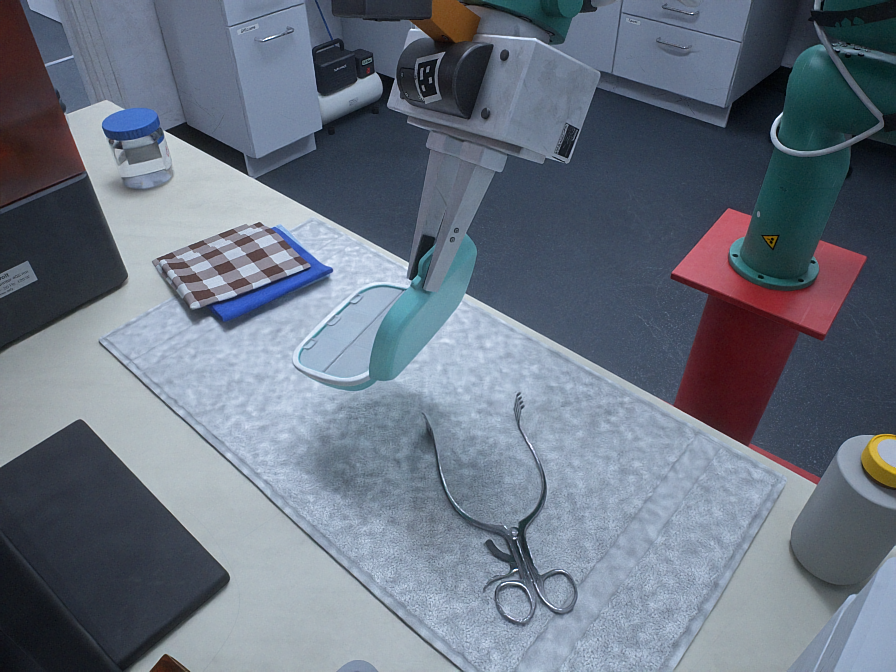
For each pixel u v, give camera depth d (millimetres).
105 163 976
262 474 571
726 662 457
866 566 468
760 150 2562
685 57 2597
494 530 526
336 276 768
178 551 510
